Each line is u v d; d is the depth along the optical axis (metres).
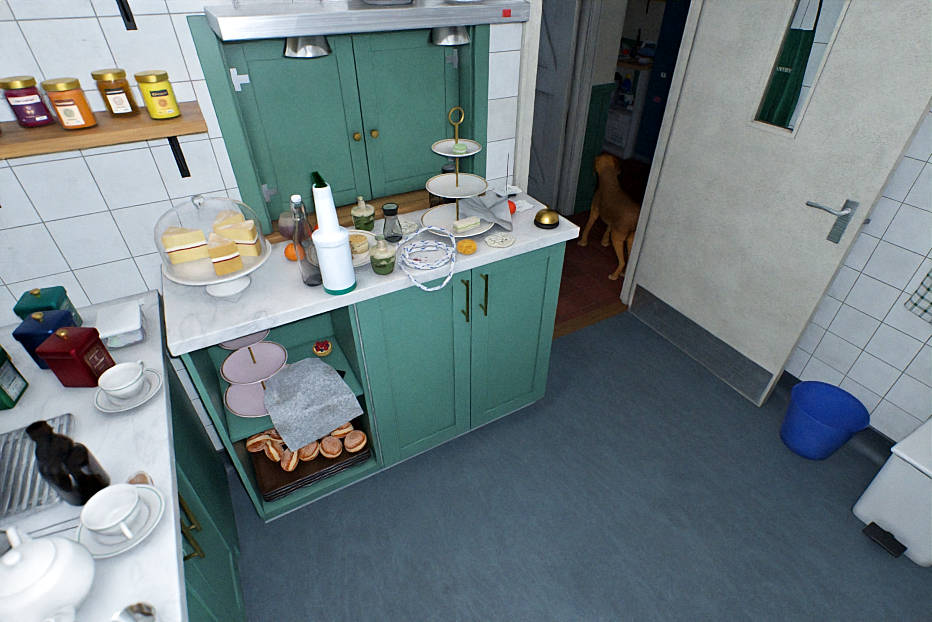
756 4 1.810
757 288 2.146
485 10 1.257
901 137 1.552
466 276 1.592
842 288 2.027
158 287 1.513
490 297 1.715
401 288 1.436
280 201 1.636
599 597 1.644
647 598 1.642
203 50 1.238
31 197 1.238
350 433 1.914
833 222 1.799
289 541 1.796
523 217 1.742
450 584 1.676
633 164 4.976
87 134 1.056
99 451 1.021
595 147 3.780
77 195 1.284
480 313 1.722
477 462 2.076
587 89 3.416
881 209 1.825
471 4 1.246
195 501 1.390
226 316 1.267
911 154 1.700
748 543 1.796
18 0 1.047
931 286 1.702
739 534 1.824
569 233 1.672
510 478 2.013
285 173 1.598
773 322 2.127
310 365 1.736
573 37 3.286
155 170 1.342
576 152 3.680
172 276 1.238
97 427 1.072
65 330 1.116
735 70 1.950
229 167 1.430
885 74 1.541
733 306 2.281
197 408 1.820
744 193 2.069
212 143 1.374
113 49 1.165
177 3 1.177
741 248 2.157
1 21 1.052
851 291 2.000
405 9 1.162
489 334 1.822
